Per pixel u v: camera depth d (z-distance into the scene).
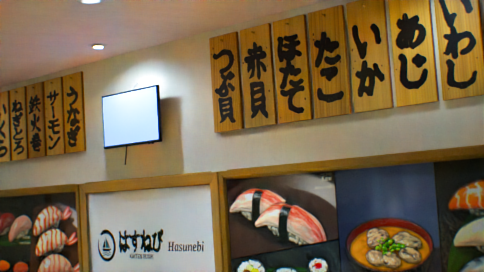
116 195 4.683
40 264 5.220
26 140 5.370
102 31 4.052
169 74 4.417
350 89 3.581
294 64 3.782
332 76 3.626
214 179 4.098
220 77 4.116
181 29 4.127
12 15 3.588
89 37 4.176
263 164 3.922
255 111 3.942
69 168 5.043
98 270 4.784
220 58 4.121
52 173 5.174
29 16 3.630
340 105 3.591
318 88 3.679
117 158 4.710
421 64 3.313
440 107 3.268
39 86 5.275
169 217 4.359
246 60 3.994
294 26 3.790
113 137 4.605
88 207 4.869
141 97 4.444
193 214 4.229
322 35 3.673
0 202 5.592
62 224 5.056
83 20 3.782
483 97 3.138
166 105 4.426
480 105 3.146
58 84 5.122
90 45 4.372
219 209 4.075
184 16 3.838
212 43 4.164
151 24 3.965
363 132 3.525
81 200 4.883
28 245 5.326
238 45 4.055
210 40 4.175
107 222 4.735
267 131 3.911
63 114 5.089
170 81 4.409
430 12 3.302
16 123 5.460
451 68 3.217
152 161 4.492
